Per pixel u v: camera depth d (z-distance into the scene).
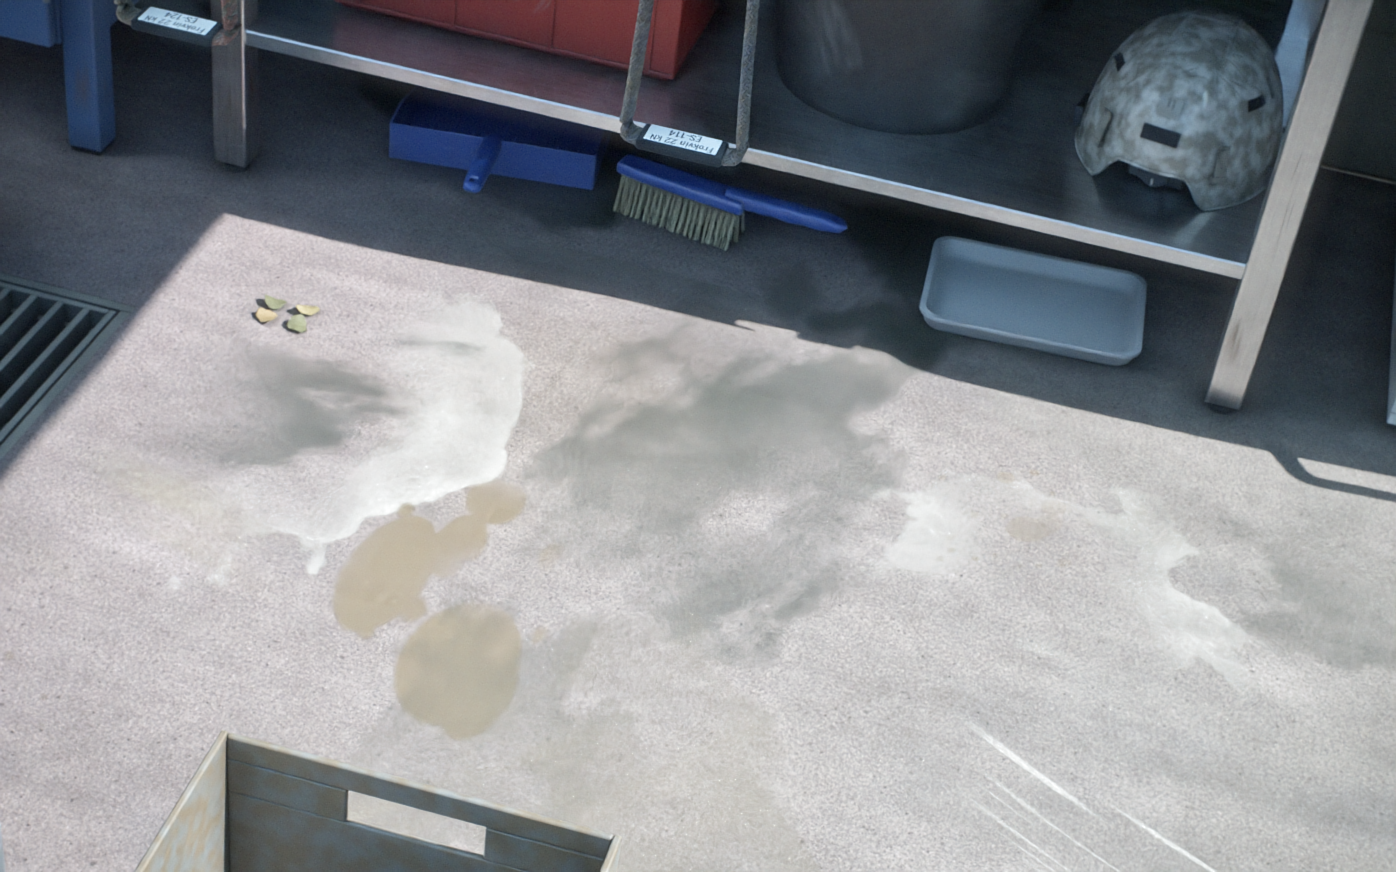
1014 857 1.923
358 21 2.560
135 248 2.490
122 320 2.384
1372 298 2.696
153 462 2.206
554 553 2.166
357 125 2.748
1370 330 2.640
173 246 2.501
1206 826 1.977
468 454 2.270
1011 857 1.923
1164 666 2.136
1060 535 2.274
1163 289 2.660
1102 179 2.467
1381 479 2.410
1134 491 2.345
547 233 2.606
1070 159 2.494
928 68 2.431
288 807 1.663
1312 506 2.359
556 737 1.974
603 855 1.609
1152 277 2.678
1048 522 2.289
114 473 2.186
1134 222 2.403
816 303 2.555
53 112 2.694
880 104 2.468
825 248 2.648
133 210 2.548
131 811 1.854
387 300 2.465
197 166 2.635
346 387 2.332
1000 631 2.149
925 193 2.411
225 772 1.654
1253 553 2.286
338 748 1.935
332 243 2.541
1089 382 2.492
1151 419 2.450
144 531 2.125
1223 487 2.368
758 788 1.953
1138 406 2.466
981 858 1.918
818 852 1.903
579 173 2.679
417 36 2.548
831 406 2.401
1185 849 1.953
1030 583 2.210
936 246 2.633
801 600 2.150
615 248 2.597
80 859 1.809
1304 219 2.825
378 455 2.253
